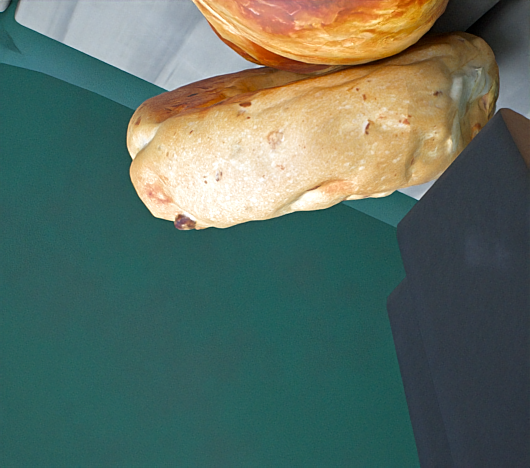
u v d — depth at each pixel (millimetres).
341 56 294
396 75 297
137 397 550
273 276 576
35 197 555
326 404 572
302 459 565
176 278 564
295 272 580
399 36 289
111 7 403
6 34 570
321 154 293
